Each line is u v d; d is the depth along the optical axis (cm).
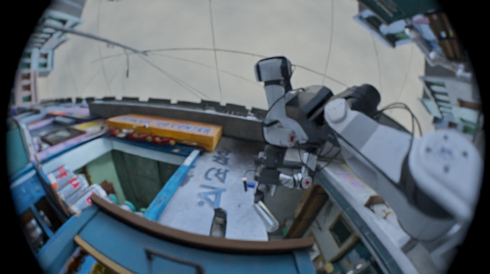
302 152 238.3
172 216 68.0
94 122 179.4
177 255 16.5
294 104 57.6
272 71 38.9
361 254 88.2
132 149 160.4
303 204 201.7
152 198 209.5
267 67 39.6
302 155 221.9
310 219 214.9
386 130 18.6
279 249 20.2
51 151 54.3
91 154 111.7
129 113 217.5
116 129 138.6
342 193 132.2
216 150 179.5
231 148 196.4
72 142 90.8
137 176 189.8
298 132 61.1
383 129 19.4
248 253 20.4
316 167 197.9
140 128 156.1
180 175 100.7
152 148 137.3
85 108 291.8
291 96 64.7
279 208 286.1
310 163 76.0
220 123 233.4
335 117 31.0
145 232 18.7
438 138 5.6
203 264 16.3
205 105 459.3
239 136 242.5
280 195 271.4
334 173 168.8
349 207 109.1
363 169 25.8
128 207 70.3
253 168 149.6
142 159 179.9
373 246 57.5
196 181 108.0
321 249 166.6
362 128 23.6
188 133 161.3
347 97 37.9
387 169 14.3
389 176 12.2
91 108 202.5
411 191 8.2
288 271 16.6
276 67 38.5
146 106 215.6
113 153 175.0
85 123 162.0
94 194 18.0
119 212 17.9
